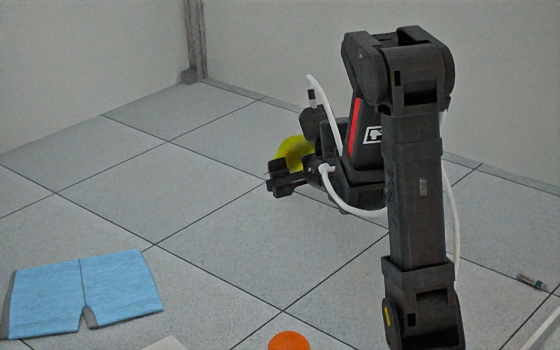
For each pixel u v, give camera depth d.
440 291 0.871
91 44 1.612
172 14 1.753
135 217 1.305
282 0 1.610
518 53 1.308
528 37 1.286
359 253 1.193
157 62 1.763
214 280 1.143
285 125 1.609
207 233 1.255
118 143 1.556
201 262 1.184
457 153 1.467
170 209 1.325
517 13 1.282
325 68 1.603
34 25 1.499
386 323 0.890
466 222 1.262
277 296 1.105
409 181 0.832
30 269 1.166
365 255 1.188
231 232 1.256
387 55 0.807
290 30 1.627
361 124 0.931
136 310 1.073
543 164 1.357
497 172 1.407
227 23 1.743
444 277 0.855
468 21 1.347
